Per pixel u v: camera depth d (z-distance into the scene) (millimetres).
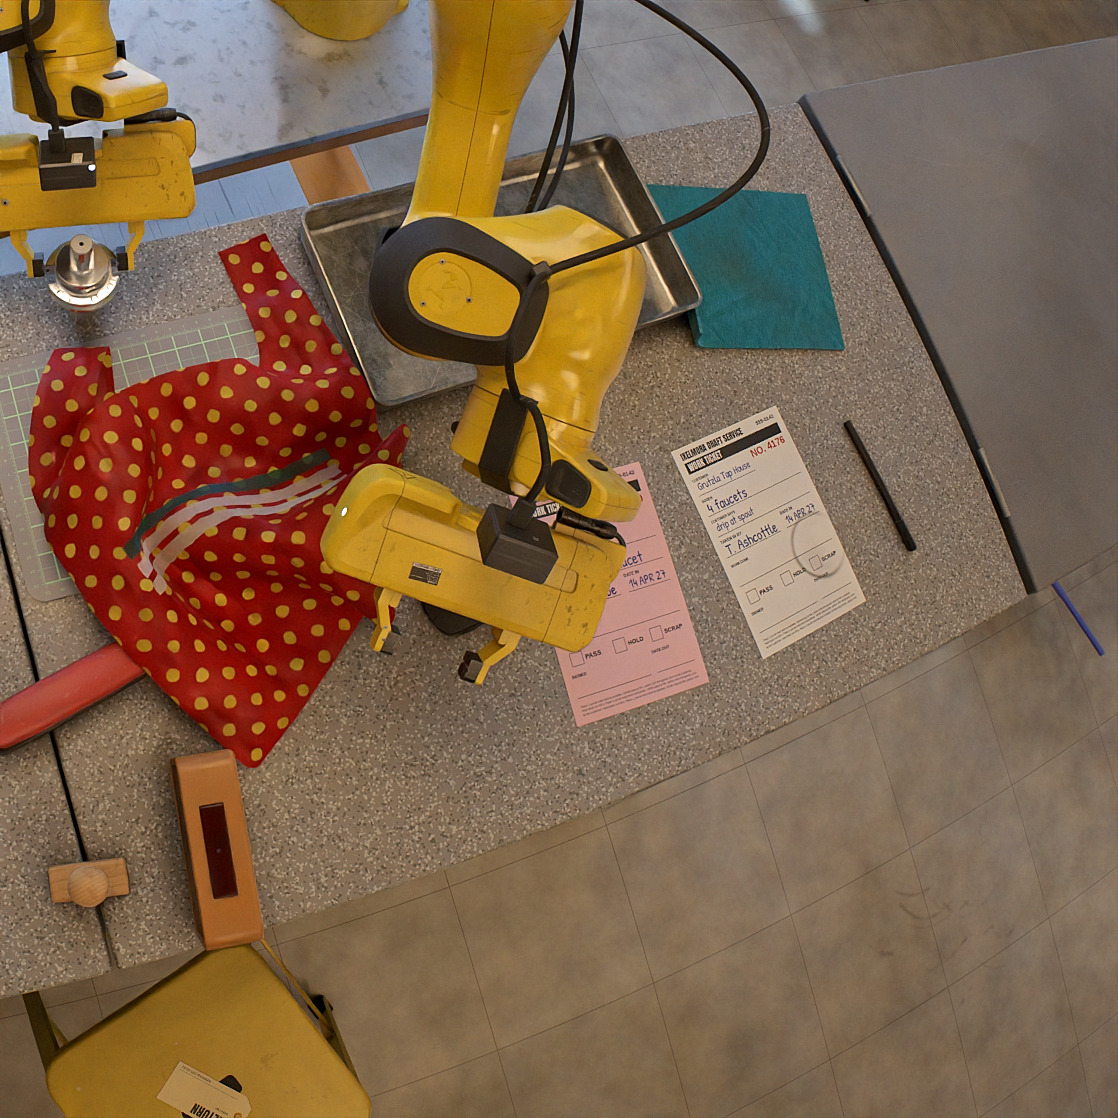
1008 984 1545
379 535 703
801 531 939
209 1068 1013
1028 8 2484
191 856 758
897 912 1618
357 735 871
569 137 876
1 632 899
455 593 701
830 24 2398
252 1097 1000
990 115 1145
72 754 862
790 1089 1502
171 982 1049
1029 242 1075
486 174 770
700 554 931
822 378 1001
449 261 661
